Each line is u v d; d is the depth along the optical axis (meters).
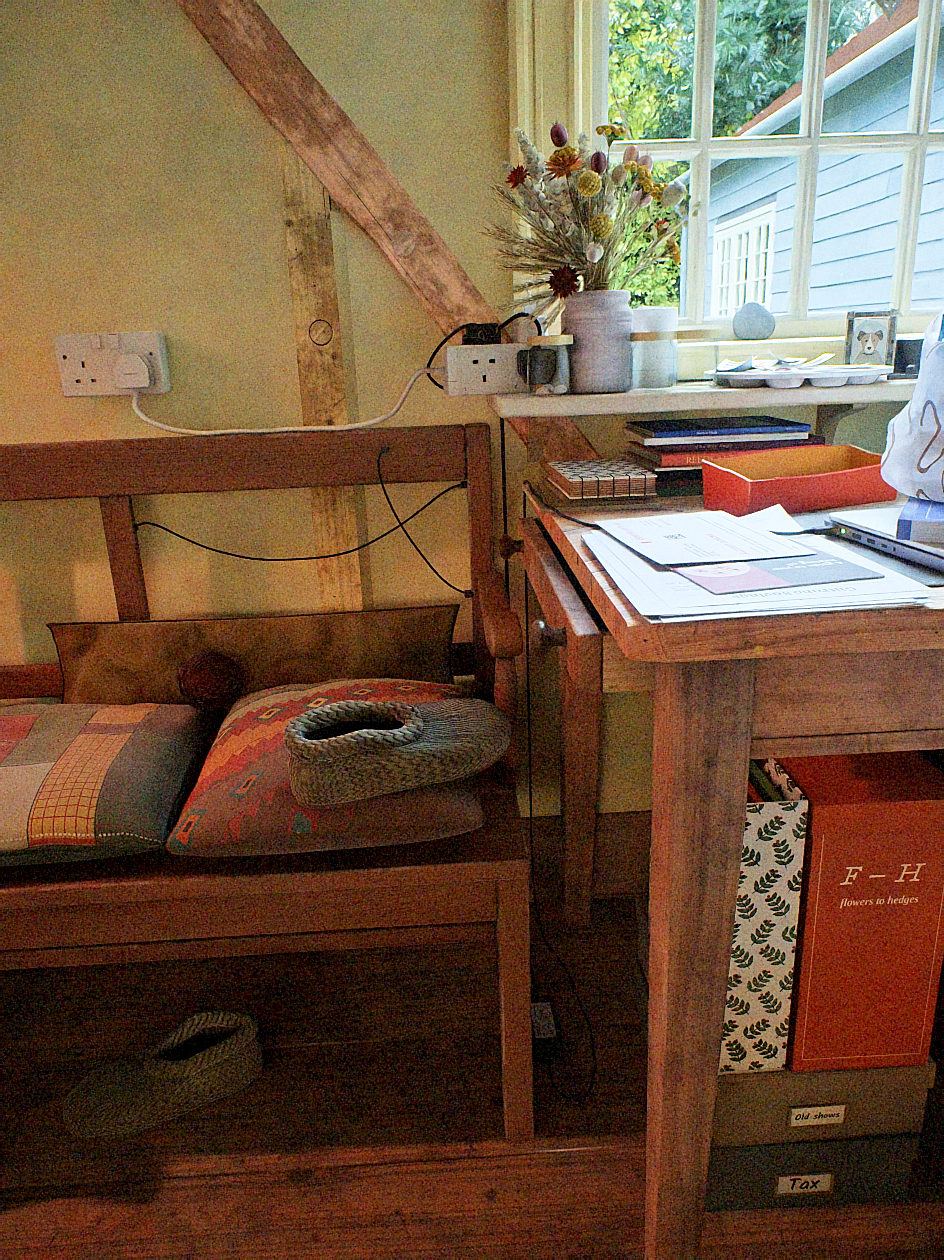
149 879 0.969
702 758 0.728
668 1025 0.810
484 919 1.026
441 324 1.285
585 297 1.100
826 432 1.346
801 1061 0.959
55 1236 1.025
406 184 1.240
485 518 1.323
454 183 1.242
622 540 0.892
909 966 0.924
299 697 1.150
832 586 0.716
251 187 1.233
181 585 1.401
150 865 0.995
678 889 0.766
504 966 1.036
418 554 1.402
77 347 1.251
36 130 1.201
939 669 0.720
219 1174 1.097
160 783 1.031
